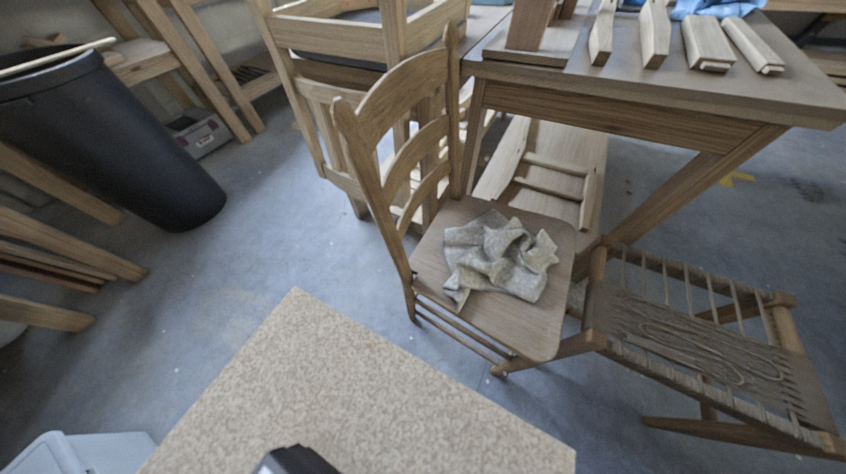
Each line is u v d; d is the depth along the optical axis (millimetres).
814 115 389
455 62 471
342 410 256
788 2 1536
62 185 1192
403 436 241
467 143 786
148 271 1194
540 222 691
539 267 594
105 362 956
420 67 425
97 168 966
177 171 1179
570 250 631
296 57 652
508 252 628
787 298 543
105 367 945
